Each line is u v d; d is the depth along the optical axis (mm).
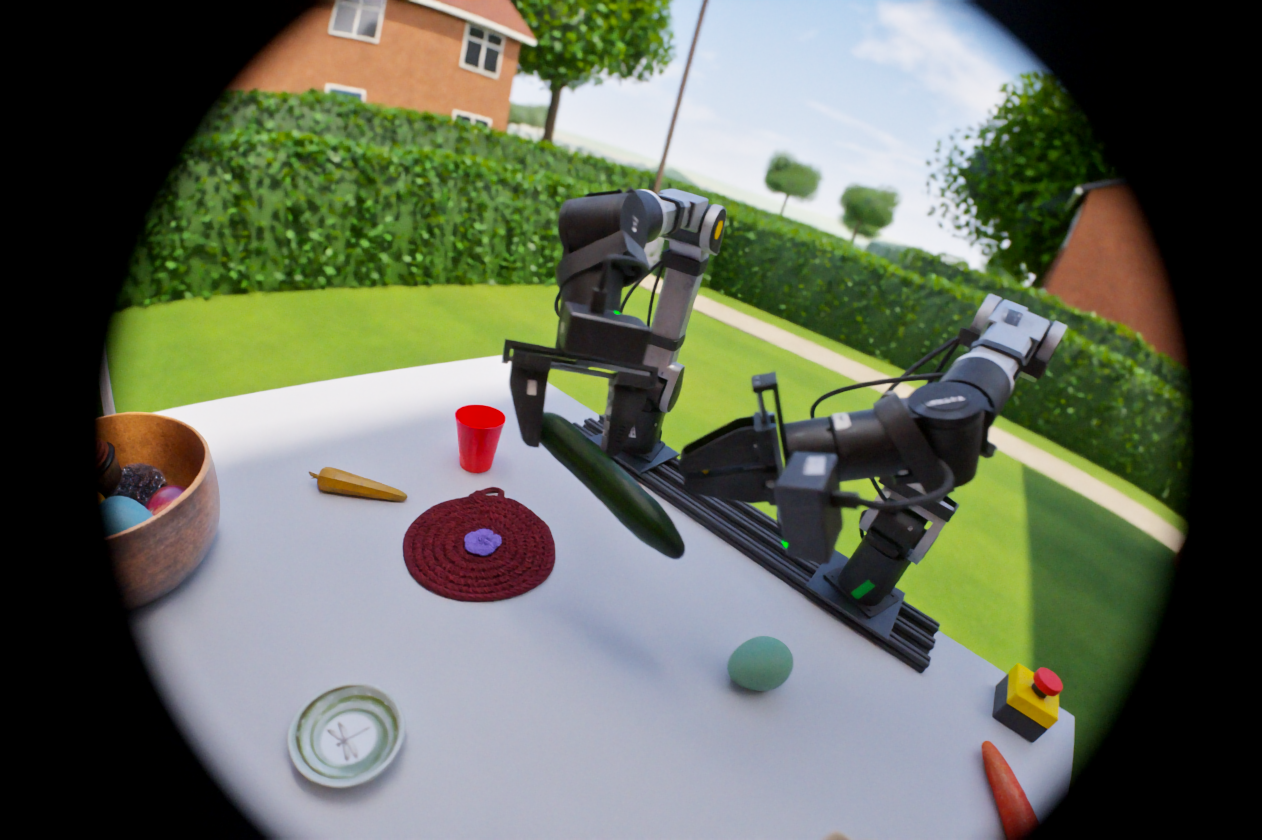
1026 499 3704
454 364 1063
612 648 534
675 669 531
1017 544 2958
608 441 463
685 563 690
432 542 594
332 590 497
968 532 2925
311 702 371
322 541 549
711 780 429
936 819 429
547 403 1014
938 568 2475
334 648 441
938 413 349
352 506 613
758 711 508
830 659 598
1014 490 3805
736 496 428
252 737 344
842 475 382
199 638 397
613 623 565
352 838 309
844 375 5521
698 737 465
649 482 827
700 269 717
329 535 560
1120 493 4701
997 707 565
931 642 638
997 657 1958
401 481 682
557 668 495
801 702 530
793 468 335
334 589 498
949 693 588
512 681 468
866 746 495
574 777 402
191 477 507
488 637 505
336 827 311
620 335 370
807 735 494
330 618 467
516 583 571
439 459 751
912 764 485
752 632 607
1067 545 3151
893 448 363
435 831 334
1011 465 4368
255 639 420
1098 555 3148
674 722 474
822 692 549
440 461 747
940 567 2488
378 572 536
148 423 475
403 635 477
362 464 690
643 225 459
